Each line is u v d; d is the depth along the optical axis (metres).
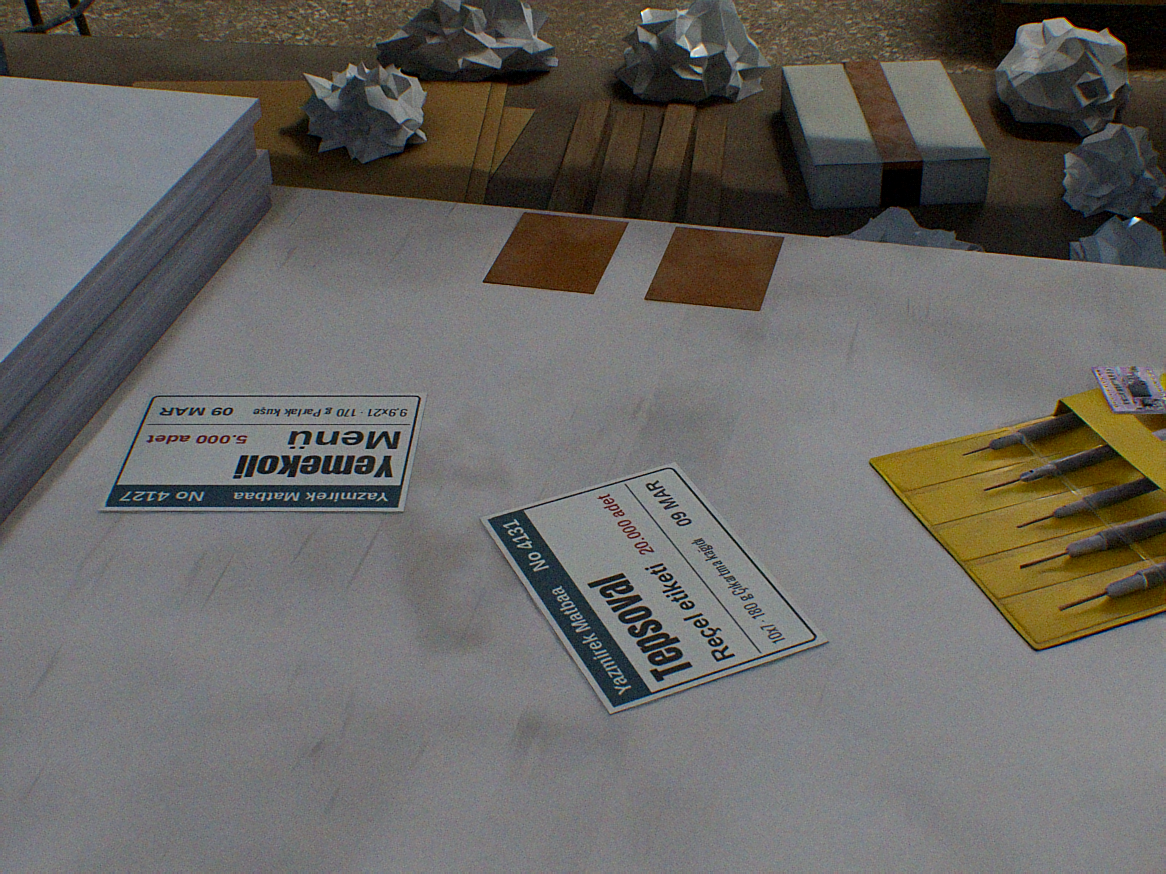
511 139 2.312
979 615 0.525
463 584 0.543
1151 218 2.096
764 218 2.120
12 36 2.658
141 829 0.463
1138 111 2.342
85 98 0.730
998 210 2.122
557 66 2.514
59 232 0.633
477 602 0.536
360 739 0.489
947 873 0.445
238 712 0.499
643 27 2.408
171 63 2.557
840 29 3.254
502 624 0.527
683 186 2.195
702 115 2.323
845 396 0.624
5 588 0.547
